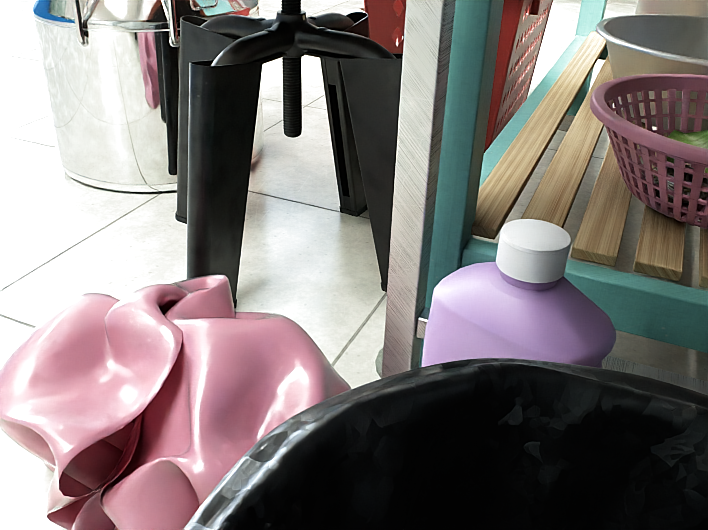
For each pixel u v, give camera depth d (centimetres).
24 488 55.4
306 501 23.4
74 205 98.9
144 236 91.7
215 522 20.5
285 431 23.7
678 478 25.7
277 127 128.8
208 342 50.9
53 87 98.8
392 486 25.1
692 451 25.3
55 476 47.7
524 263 36.5
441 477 28.2
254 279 83.4
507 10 91.6
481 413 27.0
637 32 87.8
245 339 52.3
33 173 108.1
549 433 26.9
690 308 50.0
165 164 100.4
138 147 98.5
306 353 54.0
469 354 39.5
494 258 54.7
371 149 74.4
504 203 60.5
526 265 36.6
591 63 103.0
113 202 100.1
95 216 96.2
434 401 25.6
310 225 95.7
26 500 54.4
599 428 26.5
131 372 52.8
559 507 27.5
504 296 37.7
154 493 47.5
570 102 86.2
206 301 58.8
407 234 49.8
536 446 27.1
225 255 73.8
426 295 58.3
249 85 69.0
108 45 91.2
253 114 70.9
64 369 51.6
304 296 80.5
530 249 36.1
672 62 71.0
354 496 24.5
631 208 103.4
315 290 81.7
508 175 65.8
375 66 69.9
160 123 97.3
